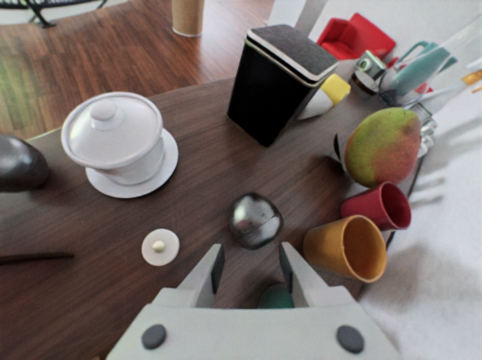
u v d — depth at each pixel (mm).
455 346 113
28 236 137
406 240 243
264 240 151
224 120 267
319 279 67
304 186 257
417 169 418
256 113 224
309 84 154
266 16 2872
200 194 207
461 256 159
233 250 191
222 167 231
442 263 168
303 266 78
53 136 182
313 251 209
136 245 166
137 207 181
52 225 147
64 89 1138
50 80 1134
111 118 128
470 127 388
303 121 322
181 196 200
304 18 1439
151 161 164
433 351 116
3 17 2344
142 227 174
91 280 141
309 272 73
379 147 197
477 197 206
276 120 210
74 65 1257
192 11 1619
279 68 160
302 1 1313
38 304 121
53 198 157
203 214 199
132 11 1838
